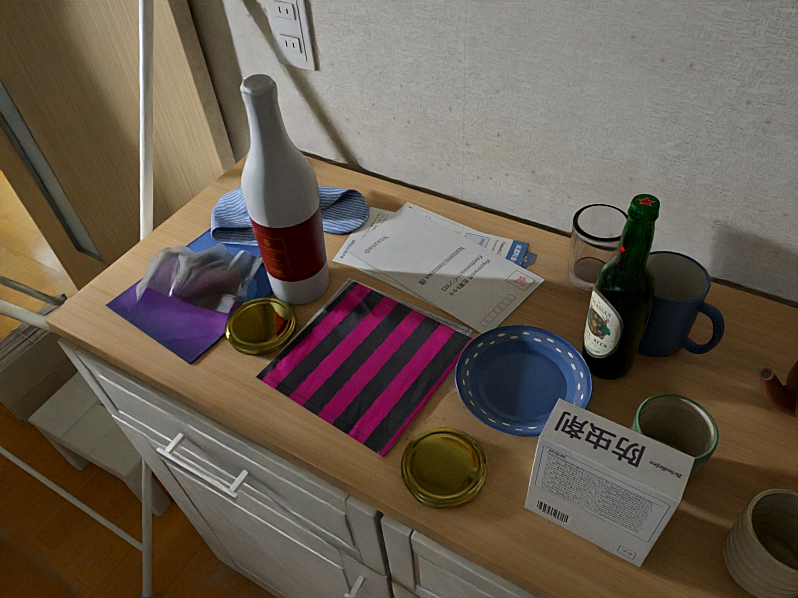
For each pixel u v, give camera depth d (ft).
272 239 2.247
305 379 2.276
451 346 2.341
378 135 3.017
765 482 1.920
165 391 2.355
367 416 2.154
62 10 3.382
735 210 2.334
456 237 2.756
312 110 3.135
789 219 2.251
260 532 3.075
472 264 2.635
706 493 1.907
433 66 2.593
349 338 2.396
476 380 2.208
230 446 2.320
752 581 1.618
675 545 1.807
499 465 2.010
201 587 4.511
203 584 4.524
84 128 4.125
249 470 2.410
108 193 4.589
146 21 2.827
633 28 2.087
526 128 2.563
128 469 4.389
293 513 2.512
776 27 1.876
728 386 2.163
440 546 1.937
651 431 1.970
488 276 2.581
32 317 2.909
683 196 2.405
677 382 2.186
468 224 2.823
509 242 2.720
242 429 2.179
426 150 2.923
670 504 1.481
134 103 3.626
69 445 4.590
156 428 2.736
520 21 2.272
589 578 1.759
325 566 2.840
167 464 3.130
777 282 2.445
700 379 2.189
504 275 2.579
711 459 1.982
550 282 2.549
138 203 4.449
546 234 2.748
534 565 1.792
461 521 1.892
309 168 2.168
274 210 2.134
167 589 4.514
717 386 2.165
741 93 2.050
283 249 2.280
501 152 2.709
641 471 1.514
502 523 1.881
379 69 2.747
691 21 1.983
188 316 2.526
